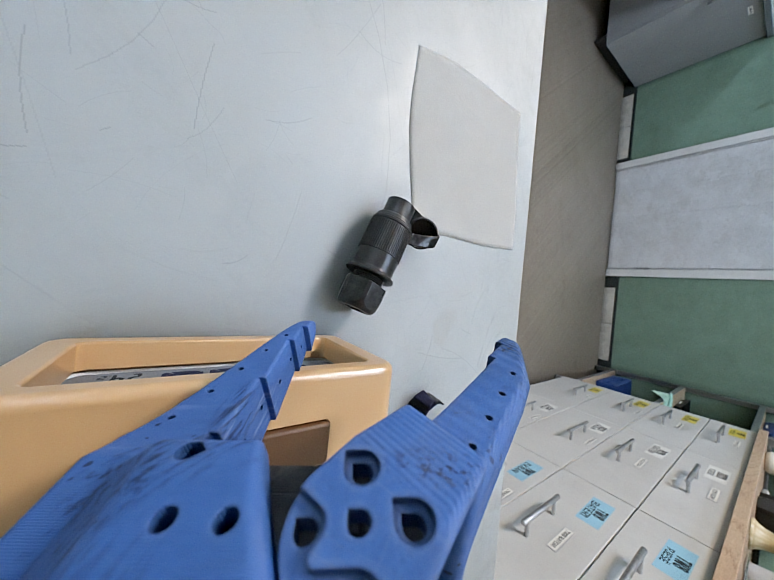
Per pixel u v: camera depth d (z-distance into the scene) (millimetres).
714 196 2070
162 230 144
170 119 144
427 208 244
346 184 201
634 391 2360
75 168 126
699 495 856
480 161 280
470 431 64
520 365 86
